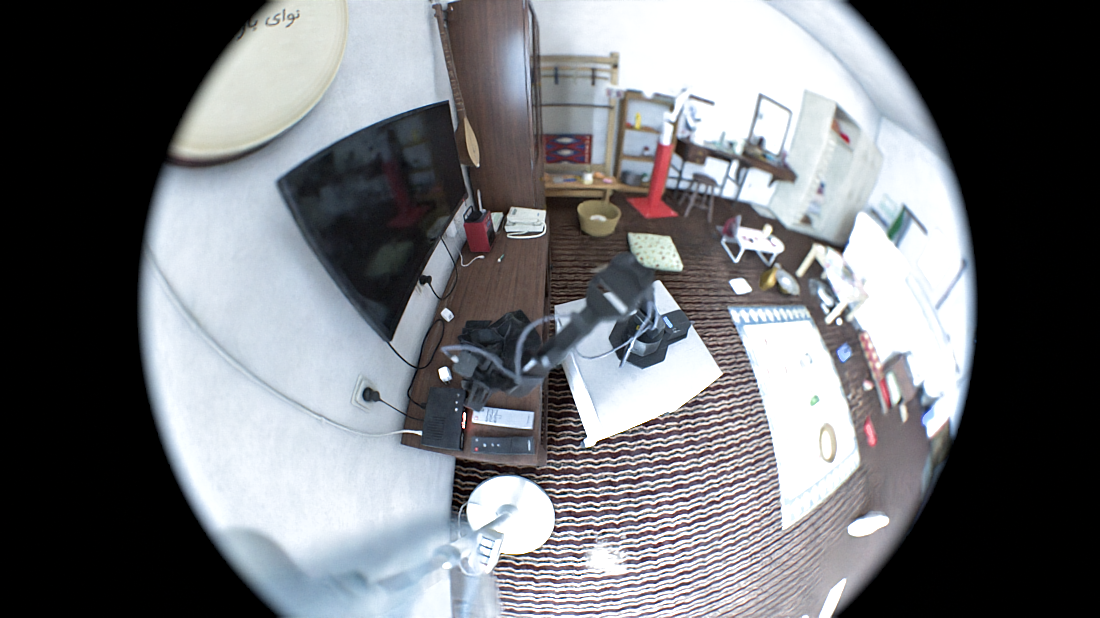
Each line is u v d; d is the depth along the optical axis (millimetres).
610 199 2506
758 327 1392
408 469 583
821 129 1231
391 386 591
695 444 964
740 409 1045
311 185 219
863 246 1141
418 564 67
